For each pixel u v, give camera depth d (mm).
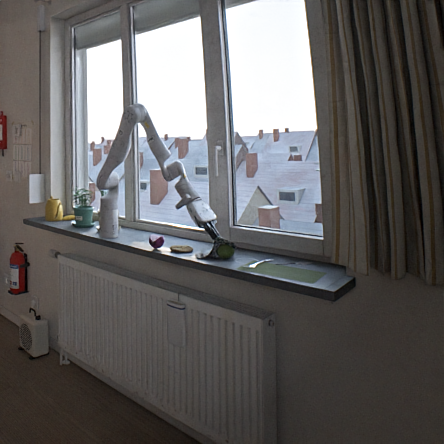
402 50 1171
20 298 2967
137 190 2337
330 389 1305
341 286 1210
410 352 1140
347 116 1252
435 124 1096
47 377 2247
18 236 3052
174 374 1692
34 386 2154
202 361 1584
